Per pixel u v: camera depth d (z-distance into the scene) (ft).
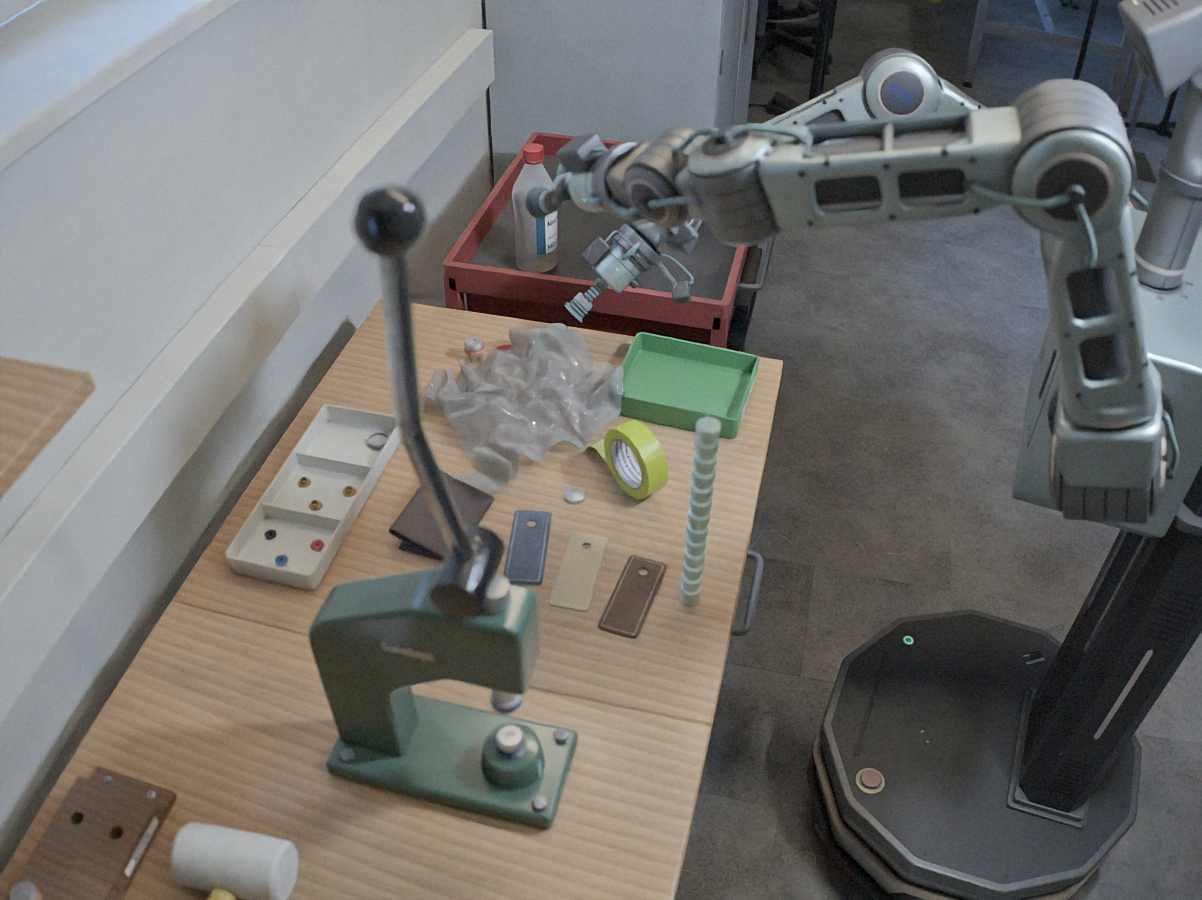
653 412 4.306
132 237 3.366
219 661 3.404
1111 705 4.440
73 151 2.973
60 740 3.370
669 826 3.005
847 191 2.594
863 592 7.336
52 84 2.809
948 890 5.034
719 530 3.904
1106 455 2.940
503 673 2.623
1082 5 17.736
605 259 4.472
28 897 2.571
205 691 3.311
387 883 2.845
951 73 14.644
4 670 2.824
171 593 3.996
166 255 3.586
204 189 3.741
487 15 6.209
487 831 2.981
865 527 7.811
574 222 5.694
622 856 2.931
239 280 3.999
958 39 15.784
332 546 3.723
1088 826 5.047
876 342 9.562
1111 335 2.705
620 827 3.001
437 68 5.598
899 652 5.910
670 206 2.839
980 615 6.116
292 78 4.206
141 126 3.284
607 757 3.179
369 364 4.616
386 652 2.694
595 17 6.066
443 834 2.969
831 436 8.577
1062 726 4.723
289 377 4.713
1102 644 4.334
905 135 12.935
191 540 4.091
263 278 4.017
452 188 6.364
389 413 4.370
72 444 3.241
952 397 8.987
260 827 2.957
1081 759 4.745
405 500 3.991
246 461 4.445
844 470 8.273
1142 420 2.842
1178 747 6.325
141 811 2.866
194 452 4.012
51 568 2.997
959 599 7.290
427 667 2.693
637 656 3.469
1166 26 2.795
